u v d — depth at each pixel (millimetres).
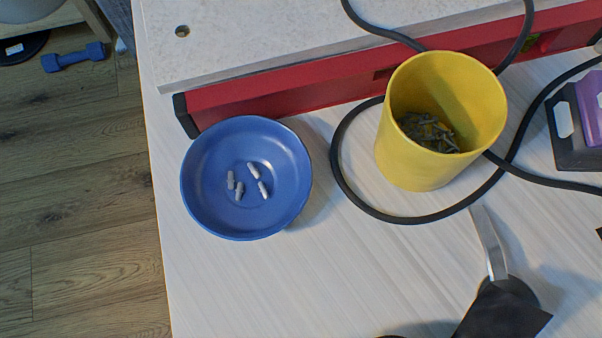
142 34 450
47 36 1413
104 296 1142
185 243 375
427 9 414
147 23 418
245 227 366
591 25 396
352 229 375
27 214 1223
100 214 1218
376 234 373
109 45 1409
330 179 391
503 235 370
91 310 1131
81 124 1315
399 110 391
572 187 376
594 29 404
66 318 1126
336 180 386
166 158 402
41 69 1385
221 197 379
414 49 370
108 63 1386
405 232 373
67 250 1186
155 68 400
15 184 1255
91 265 1170
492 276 342
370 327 348
